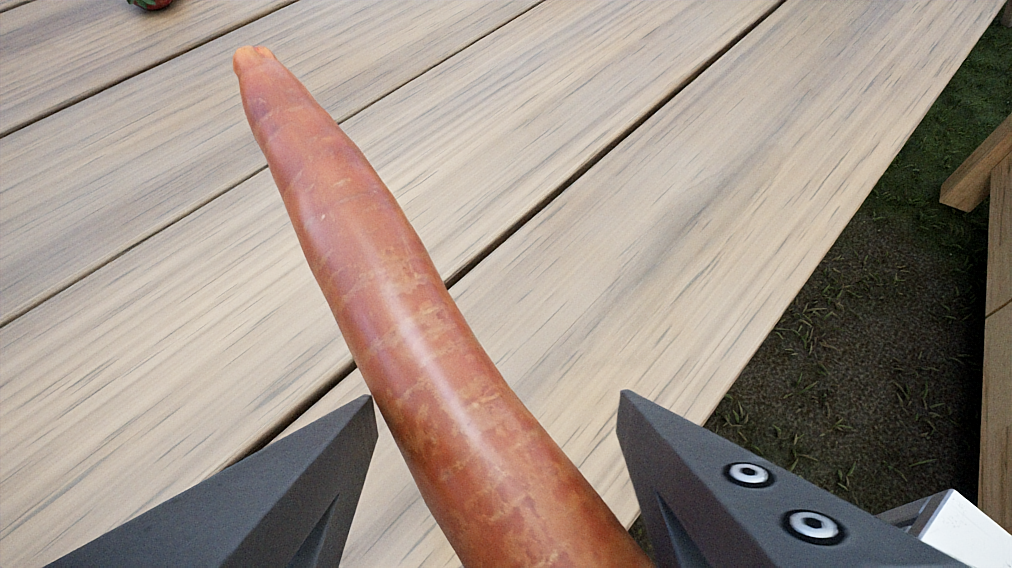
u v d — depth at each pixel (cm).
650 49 35.9
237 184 28.7
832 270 136.6
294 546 6.8
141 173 28.6
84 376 22.1
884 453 111.1
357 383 22.4
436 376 8.9
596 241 26.9
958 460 110.7
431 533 19.3
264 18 36.9
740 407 114.7
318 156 10.5
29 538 18.8
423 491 9.0
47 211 27.0
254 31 36.0
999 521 86.1
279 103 11.1
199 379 22.2
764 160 30.5
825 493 6.2
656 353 23.6
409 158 29.6
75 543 18.7
